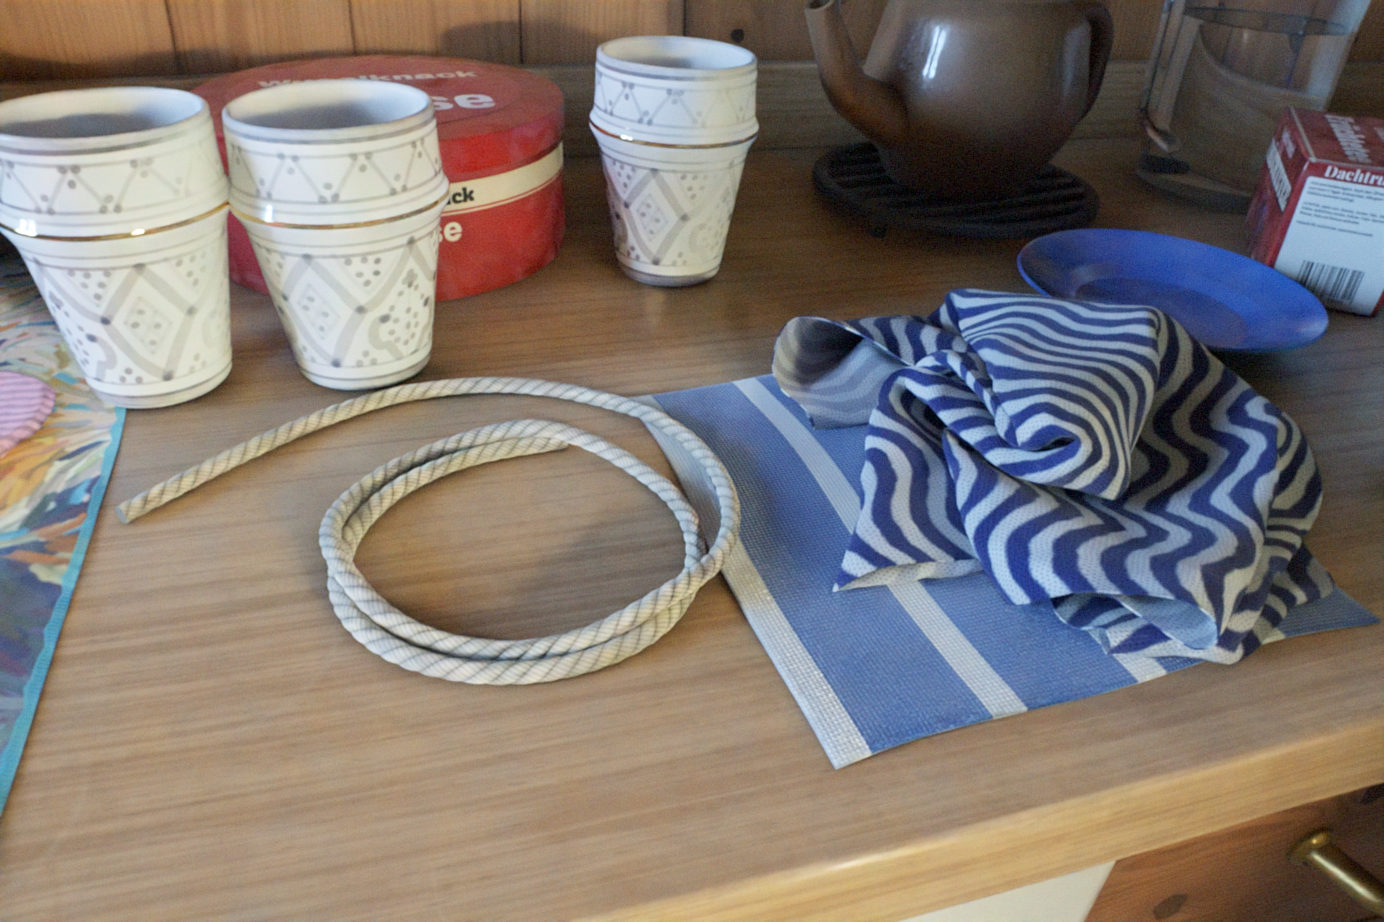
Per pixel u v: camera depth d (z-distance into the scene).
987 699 0.277
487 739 0.259
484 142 0.454
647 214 0.483
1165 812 0.266
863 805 0.247
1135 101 0.793
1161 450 0.376
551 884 0.225
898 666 0.287
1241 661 0.296
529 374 0.426
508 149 0.466
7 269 0.493
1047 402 0.328
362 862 0.227
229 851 0.227
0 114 0.346
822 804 0.247
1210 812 0.275
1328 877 0.377
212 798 0.239
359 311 0.380
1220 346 0.447
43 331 0.437
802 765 0.257
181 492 0.339
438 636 0.280
